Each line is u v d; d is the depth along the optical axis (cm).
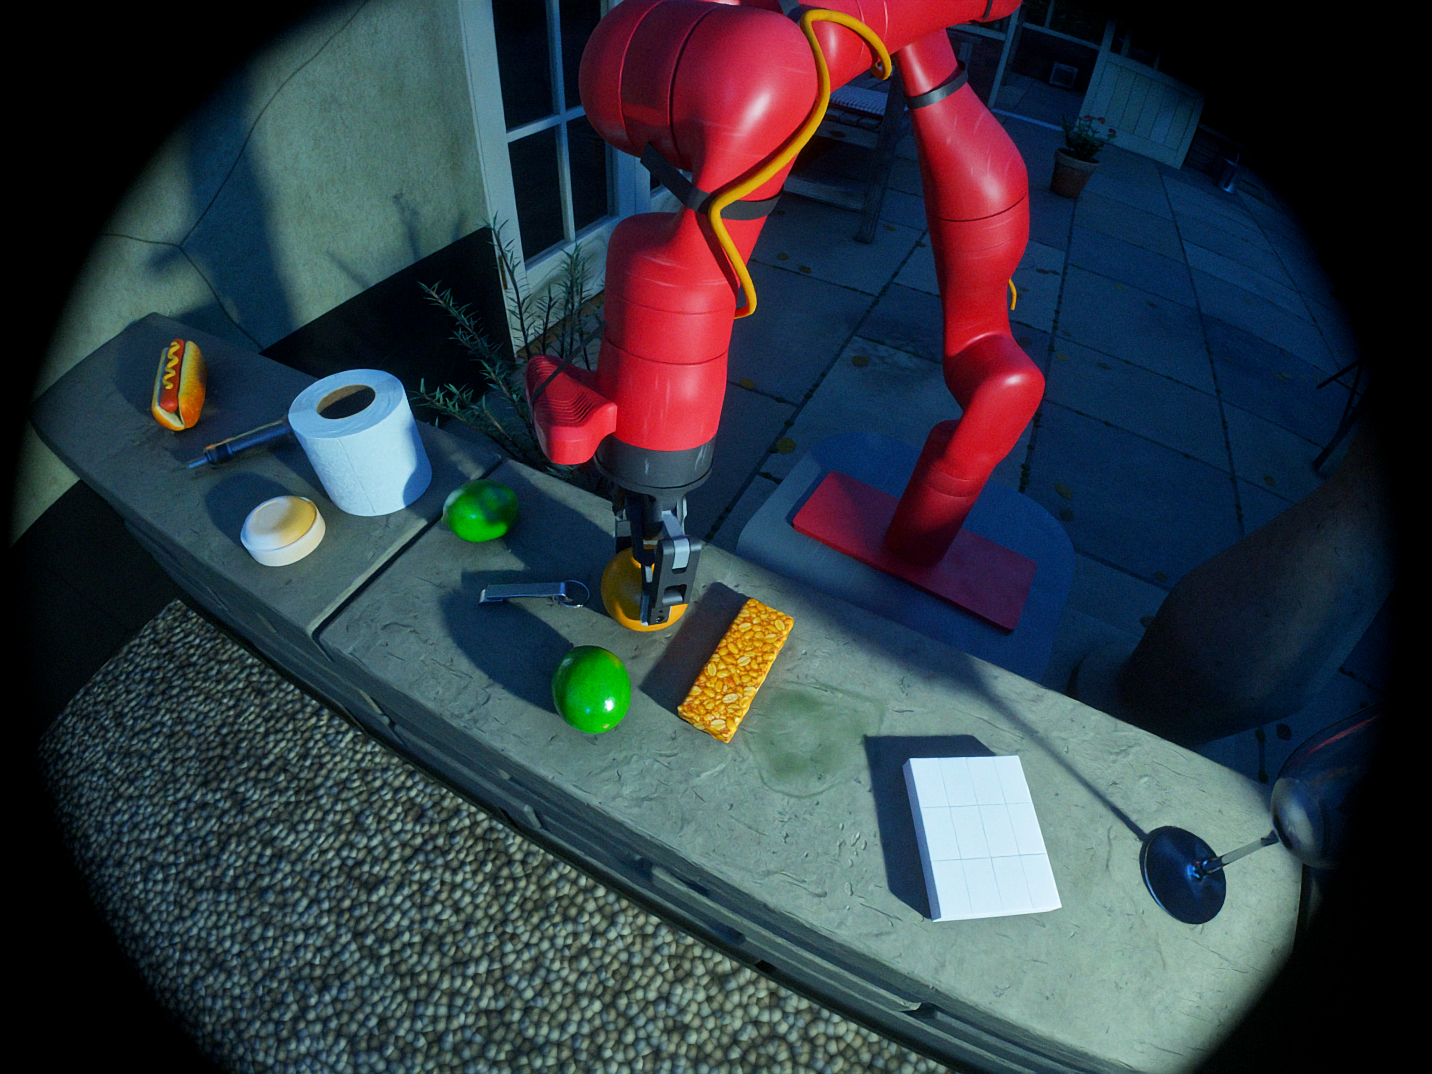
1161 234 284.3
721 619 50.2
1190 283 245.1
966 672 48.3
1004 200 47.8
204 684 91.1
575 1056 65.6
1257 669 67.4
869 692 46.7
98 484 57.0
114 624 91.1
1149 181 355.8
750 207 25.4
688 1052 66.6
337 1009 65.9
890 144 202.9
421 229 118.2
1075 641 106.8
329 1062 62.0
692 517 133.8
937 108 44.1
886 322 193.2
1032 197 293.8
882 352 181.3
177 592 100.9
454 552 52.9
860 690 46.8
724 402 160.6
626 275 28.3
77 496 78.2
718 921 67.6
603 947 73.4
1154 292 232.3
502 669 46.1
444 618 48.6
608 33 22.4
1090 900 37.6
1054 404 171.3
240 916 71.0
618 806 40.3
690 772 42.0
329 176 95.3
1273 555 64.7
